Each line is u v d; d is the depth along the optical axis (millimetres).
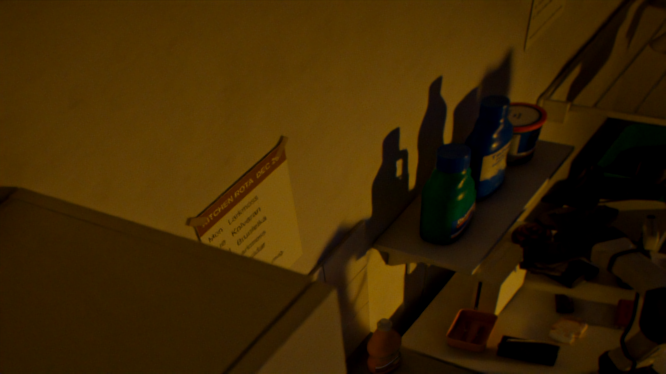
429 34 1282
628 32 2435
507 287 1794
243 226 1096
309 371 604
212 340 548
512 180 1589
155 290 594
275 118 1030
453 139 1627
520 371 1751
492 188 1547
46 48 676
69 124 741
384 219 1535
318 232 1316
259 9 888
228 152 981
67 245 653
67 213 684
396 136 1381
